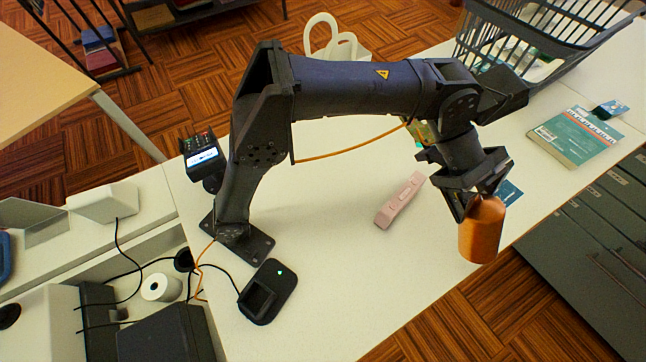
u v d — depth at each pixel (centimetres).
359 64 28.7
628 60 92.0
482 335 126.4
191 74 228.9
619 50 95.0
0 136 99.4
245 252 58.2
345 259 58.1
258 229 60.9
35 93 111.5
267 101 23.5
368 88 27.4
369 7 282.0
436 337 126.2
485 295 135.4
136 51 247.2
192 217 63.8
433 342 125.2
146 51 228.6
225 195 40.7
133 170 178.1
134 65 236.4
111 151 186.7
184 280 69.5
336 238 60.6
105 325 56.6
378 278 56.0
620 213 89.4
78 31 265.8
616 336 110.8
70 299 55.1
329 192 66.8
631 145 73.1
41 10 182.4
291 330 51.3
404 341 125.6
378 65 29.3
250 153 29.4
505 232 60.8
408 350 123.7
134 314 65.5
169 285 62.4
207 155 54.0
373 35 255.3
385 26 263.0
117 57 216.4
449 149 39.1
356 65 28.5
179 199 66.3
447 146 39.0
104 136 194.0
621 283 95.9
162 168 71.3
